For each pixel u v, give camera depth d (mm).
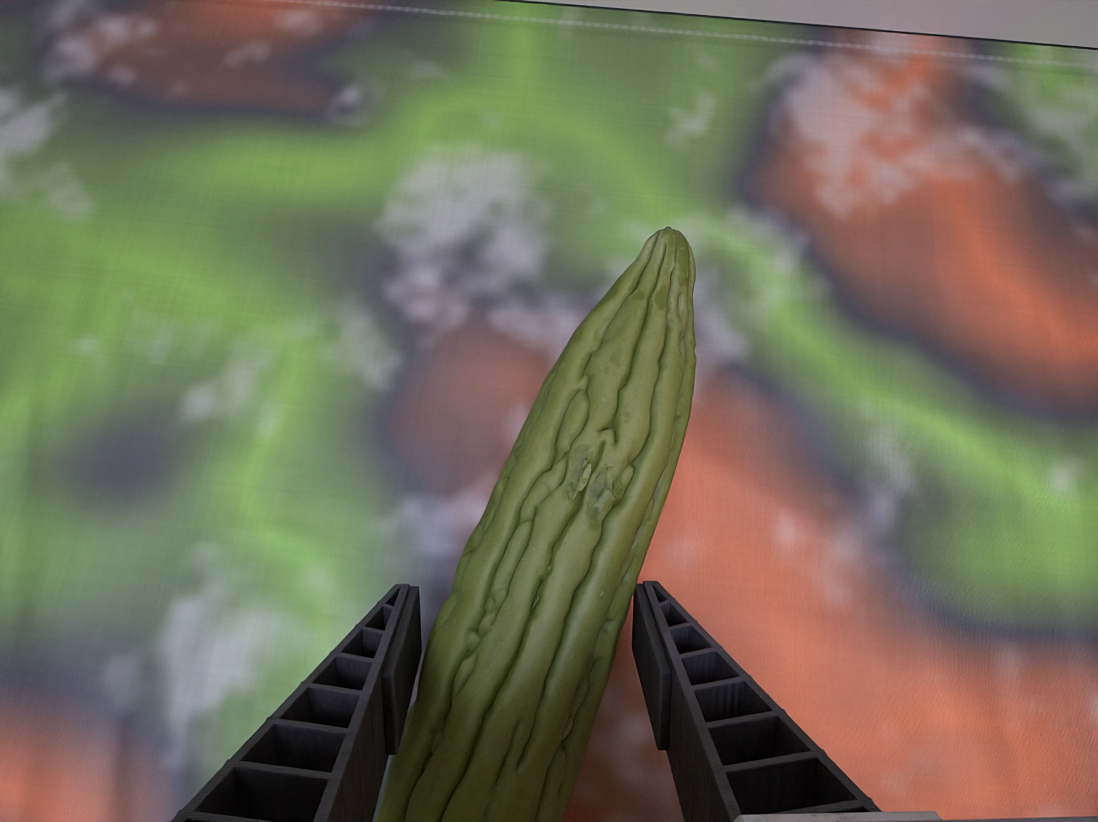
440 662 137
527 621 136
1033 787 157
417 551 174
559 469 141
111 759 160
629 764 159
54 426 184
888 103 213
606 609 140
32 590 172
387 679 123
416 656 149
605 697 163
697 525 175
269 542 175
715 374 187
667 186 205
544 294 195
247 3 227
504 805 127
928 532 174
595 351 147
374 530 176
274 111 214
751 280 196
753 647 167
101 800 158
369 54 220
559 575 136
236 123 213
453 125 212
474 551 145
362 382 187
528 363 189
